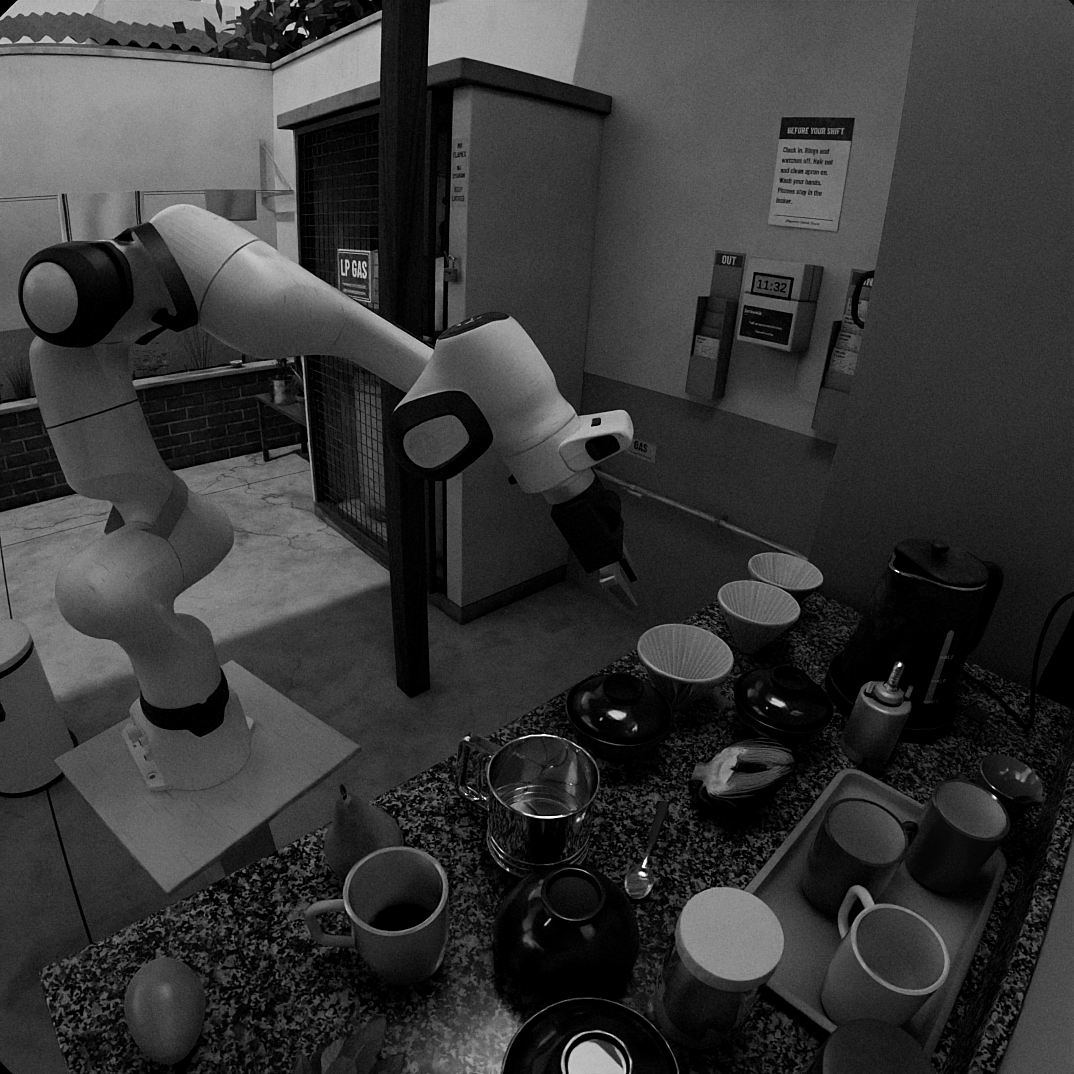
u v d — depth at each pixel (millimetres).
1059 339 727
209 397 3628
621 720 658
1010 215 725
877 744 690
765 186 1660
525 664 2217
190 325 583
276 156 3726
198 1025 387
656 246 1979
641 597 2459
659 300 2032
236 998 434
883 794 653
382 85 1298
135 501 710
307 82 3240
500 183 1802
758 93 1581
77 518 2995
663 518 2275
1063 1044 268
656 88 1796
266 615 2371
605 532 649
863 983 401
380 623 2382
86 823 1445
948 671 716
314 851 571
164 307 622
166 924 481
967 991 456
